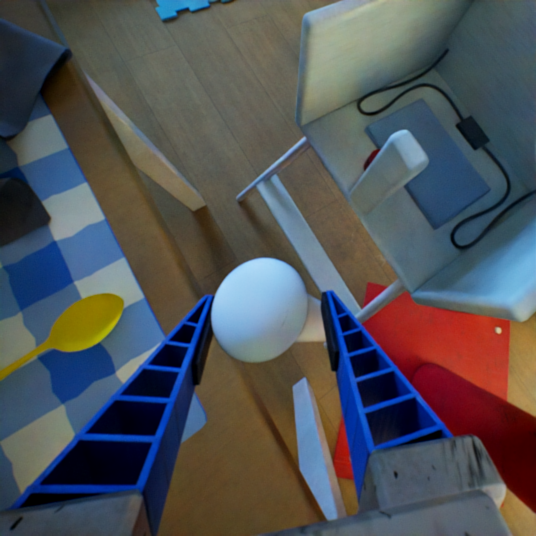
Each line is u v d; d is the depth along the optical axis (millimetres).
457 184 479
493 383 930
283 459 189
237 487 179
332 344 103
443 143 498
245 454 184
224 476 179
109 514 52
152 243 209
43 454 167
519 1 384
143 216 213
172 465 75
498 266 326
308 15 292
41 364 178
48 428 171
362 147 479
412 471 63
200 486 176
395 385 91
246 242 928
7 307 183
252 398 196
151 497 62
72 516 51
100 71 1001
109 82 996
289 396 829
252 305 96
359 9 309
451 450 67
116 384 182
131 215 212
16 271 189
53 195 206
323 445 512
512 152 505
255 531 175
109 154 221
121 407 76
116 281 198
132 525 52
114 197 213
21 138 213
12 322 181
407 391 86
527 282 257
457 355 935
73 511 52
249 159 1008
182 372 84
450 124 525
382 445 70
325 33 306
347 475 791
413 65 515
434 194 465
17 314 183
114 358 186
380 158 303
